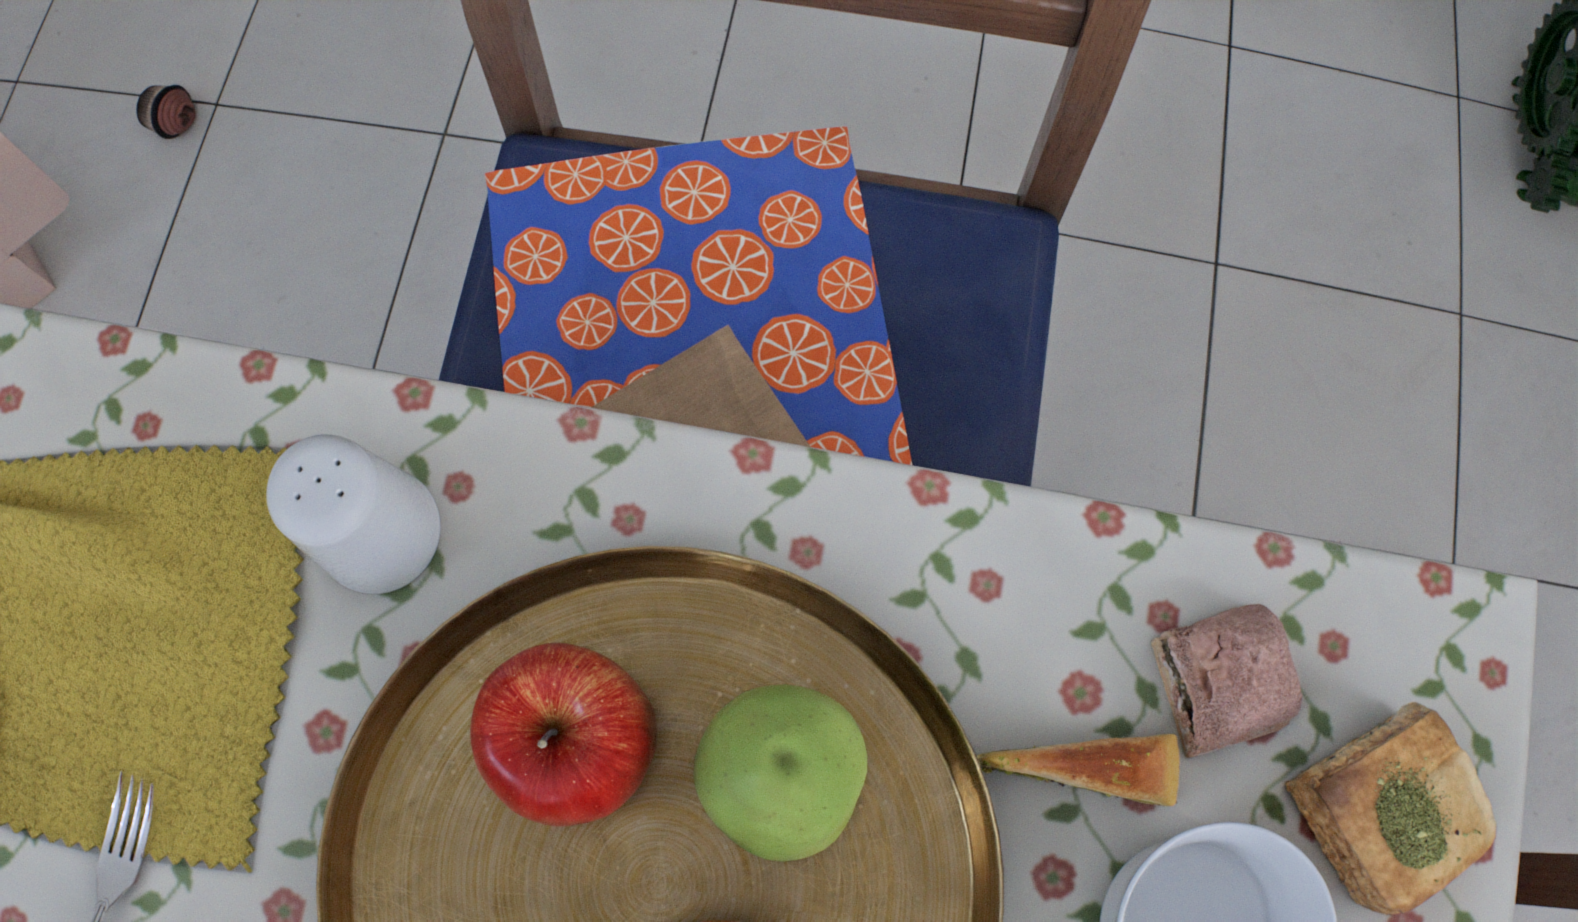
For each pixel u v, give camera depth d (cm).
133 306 139.5
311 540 46.1
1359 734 50.9
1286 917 45.9
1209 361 135.8
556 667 46.2
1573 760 123.1
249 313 138.9
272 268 140.4
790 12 148.3
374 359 137.2
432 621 52.8
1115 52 75.1
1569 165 132.8
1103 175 141.9
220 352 56.3
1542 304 137.1
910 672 50.4
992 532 53.5
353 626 52.8
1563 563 128.8
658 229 91.3
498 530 53.8
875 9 77.1
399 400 55.5
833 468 54.4
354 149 144.3
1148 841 49.9
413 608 53.0
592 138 98.1
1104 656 52.0
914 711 51.3
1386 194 141.0
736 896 49.5
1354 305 137.2
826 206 91.6
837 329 89.0
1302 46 146.5
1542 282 137.8
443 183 142.8
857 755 46.0
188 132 145.5
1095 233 139.9
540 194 92.2
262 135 145.1
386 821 50.4
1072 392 134.9
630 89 145.7
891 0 76.1
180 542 53.5
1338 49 146.4
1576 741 123.6
